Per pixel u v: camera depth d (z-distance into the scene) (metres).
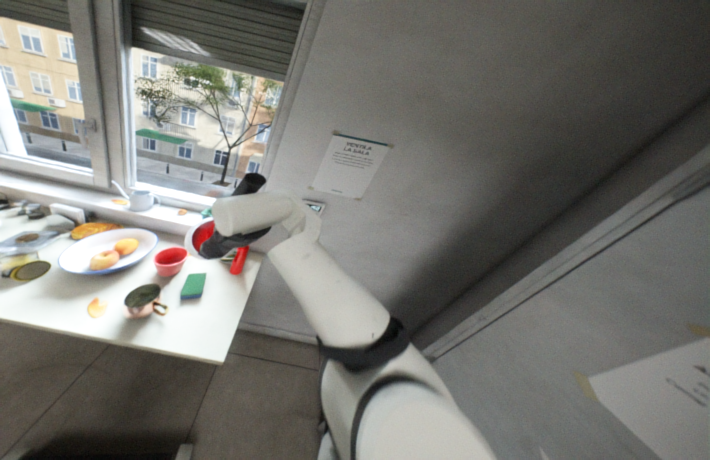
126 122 0.774
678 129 0.532
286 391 0.939
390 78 0.545
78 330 0.459
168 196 0.909
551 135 0.577
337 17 0.495
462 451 0.094
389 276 0.890
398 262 0.848
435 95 0.555
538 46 0.489
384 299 0.964
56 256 0.635
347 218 0.766
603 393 0.262
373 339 0.144
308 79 0.562
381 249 0.823
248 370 0.985
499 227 0.730
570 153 0.595
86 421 0.729
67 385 0.805
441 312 0.970
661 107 0.526
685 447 0.207
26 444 0.658
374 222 0.765
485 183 0.659
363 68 0.540
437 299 0.933
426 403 0.105
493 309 0.411
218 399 0.862
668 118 0.536
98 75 0.685
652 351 0.242
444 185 0.674
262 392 0.916
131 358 0.931
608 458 0.243
